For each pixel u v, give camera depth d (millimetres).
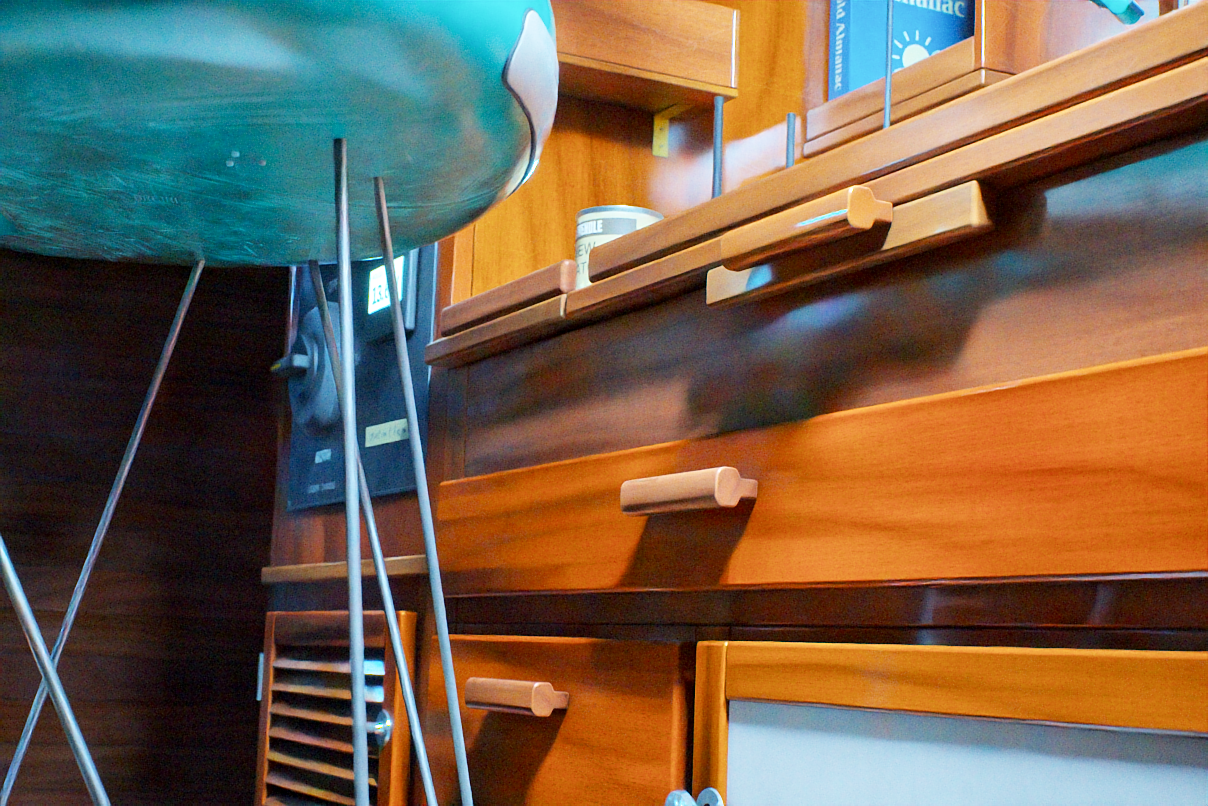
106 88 812
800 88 1810
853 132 1723
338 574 1796
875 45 1806
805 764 1014
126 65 791
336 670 1744
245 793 3664
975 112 919
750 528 1083
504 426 1483
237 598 3702
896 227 969
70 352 3611
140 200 1003
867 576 970
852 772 973
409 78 832
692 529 1146
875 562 965
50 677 793
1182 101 787
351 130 865
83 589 1128
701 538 1134
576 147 1691
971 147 918
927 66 1629
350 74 815
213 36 777
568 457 1367
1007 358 914
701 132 1753
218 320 3751
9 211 1025
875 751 956
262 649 3713
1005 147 893
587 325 1367
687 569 1146
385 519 1717
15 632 3504
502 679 1331
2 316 3561
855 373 1034
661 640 1173
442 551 1525
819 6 1832
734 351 1160
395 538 1687
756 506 1079
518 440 1454
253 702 3693
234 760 3662
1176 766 764
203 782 3630
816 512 1020
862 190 965
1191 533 763
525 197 1662
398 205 998
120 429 3637
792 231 1008
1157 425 787
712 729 1099
